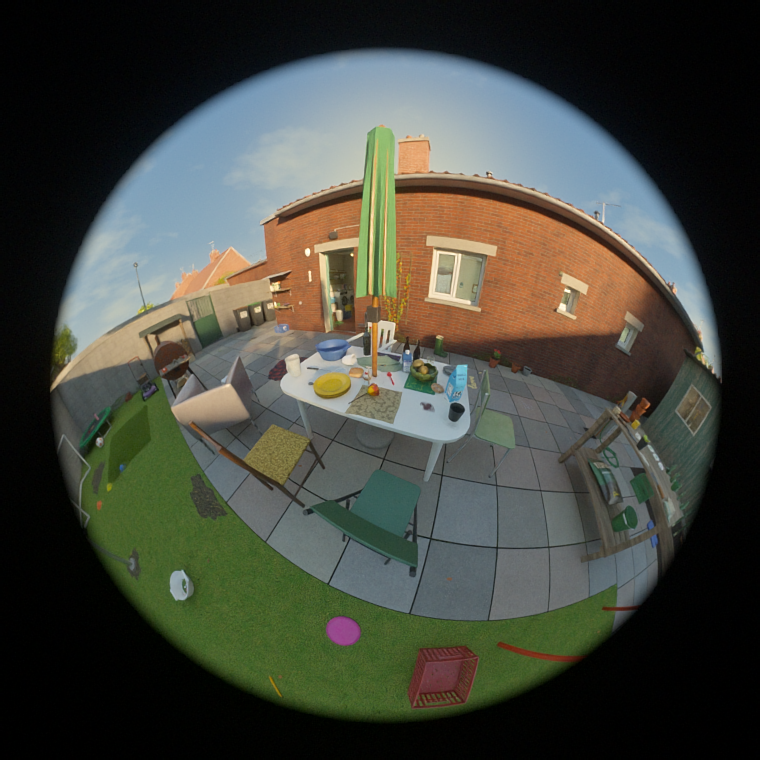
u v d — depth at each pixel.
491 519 0.907
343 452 1.435
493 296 2.422
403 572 0.666
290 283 3.582
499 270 2.119
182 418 0.800
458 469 1.310
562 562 0.433
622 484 0.646
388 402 0.977
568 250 1.314
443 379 1.206
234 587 0.346
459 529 0.885
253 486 1.020
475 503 1.037
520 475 1.179
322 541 0.800
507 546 0.707
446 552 0.760
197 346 3.408
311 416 1.769
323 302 3.687
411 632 0.326
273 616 0.290
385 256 0.693
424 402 0.989
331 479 1.208
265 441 0.951
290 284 3.600
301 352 3.137
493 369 2.896
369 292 0.793
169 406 1.506
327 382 1.061
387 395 1.029
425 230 2.152
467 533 0.851
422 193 1.730
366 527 0.459
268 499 0.967
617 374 1.753
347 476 1.245
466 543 0.792
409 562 0.316
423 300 2.951
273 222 2.587
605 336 1.637
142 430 0.925
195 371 2.472
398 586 0.589
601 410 1.858
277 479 0.757
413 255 2.497
